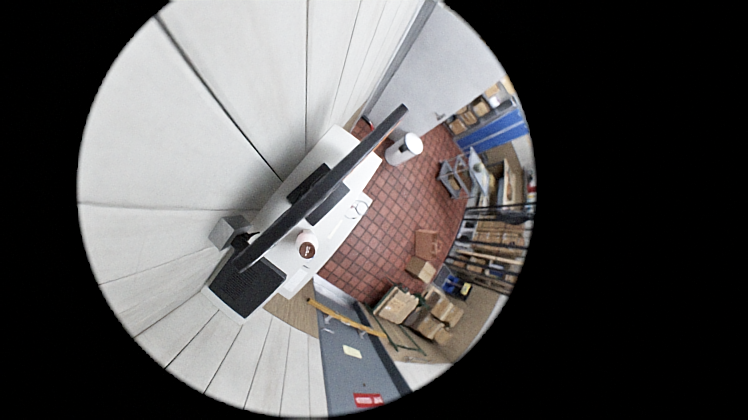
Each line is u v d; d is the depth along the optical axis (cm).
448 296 162.1
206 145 13.5
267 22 7.4
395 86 125.8
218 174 18.9
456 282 150.8
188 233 19.5
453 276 166.6
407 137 152.0
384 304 147.5
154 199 10.1
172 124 8.2
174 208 14.5
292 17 8.3
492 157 163.8
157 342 12.5
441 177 188.7
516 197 100.3
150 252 11.9
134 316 8.8
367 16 14.0
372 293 179.3
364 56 28.6
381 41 27.5
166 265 16.8
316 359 45.4
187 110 8.7
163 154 8.9
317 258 98.1
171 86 6.0
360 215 102.7
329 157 56.5
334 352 63.4
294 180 55.1
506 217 84.7
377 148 212.1
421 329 120.4
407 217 197.0
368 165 56.3
